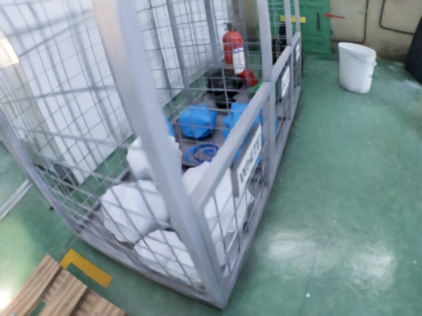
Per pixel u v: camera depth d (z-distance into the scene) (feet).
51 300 1.622
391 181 2.682
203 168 2.651
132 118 0.673
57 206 2.289
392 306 1.517
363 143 3.406
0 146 6.247
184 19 5.451
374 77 5.611
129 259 2.279
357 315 1.562
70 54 2.935
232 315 1.875
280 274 2.120
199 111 3.835
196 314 1.926
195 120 3.697
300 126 4.016
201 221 1.114
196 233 1.084
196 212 1.046
